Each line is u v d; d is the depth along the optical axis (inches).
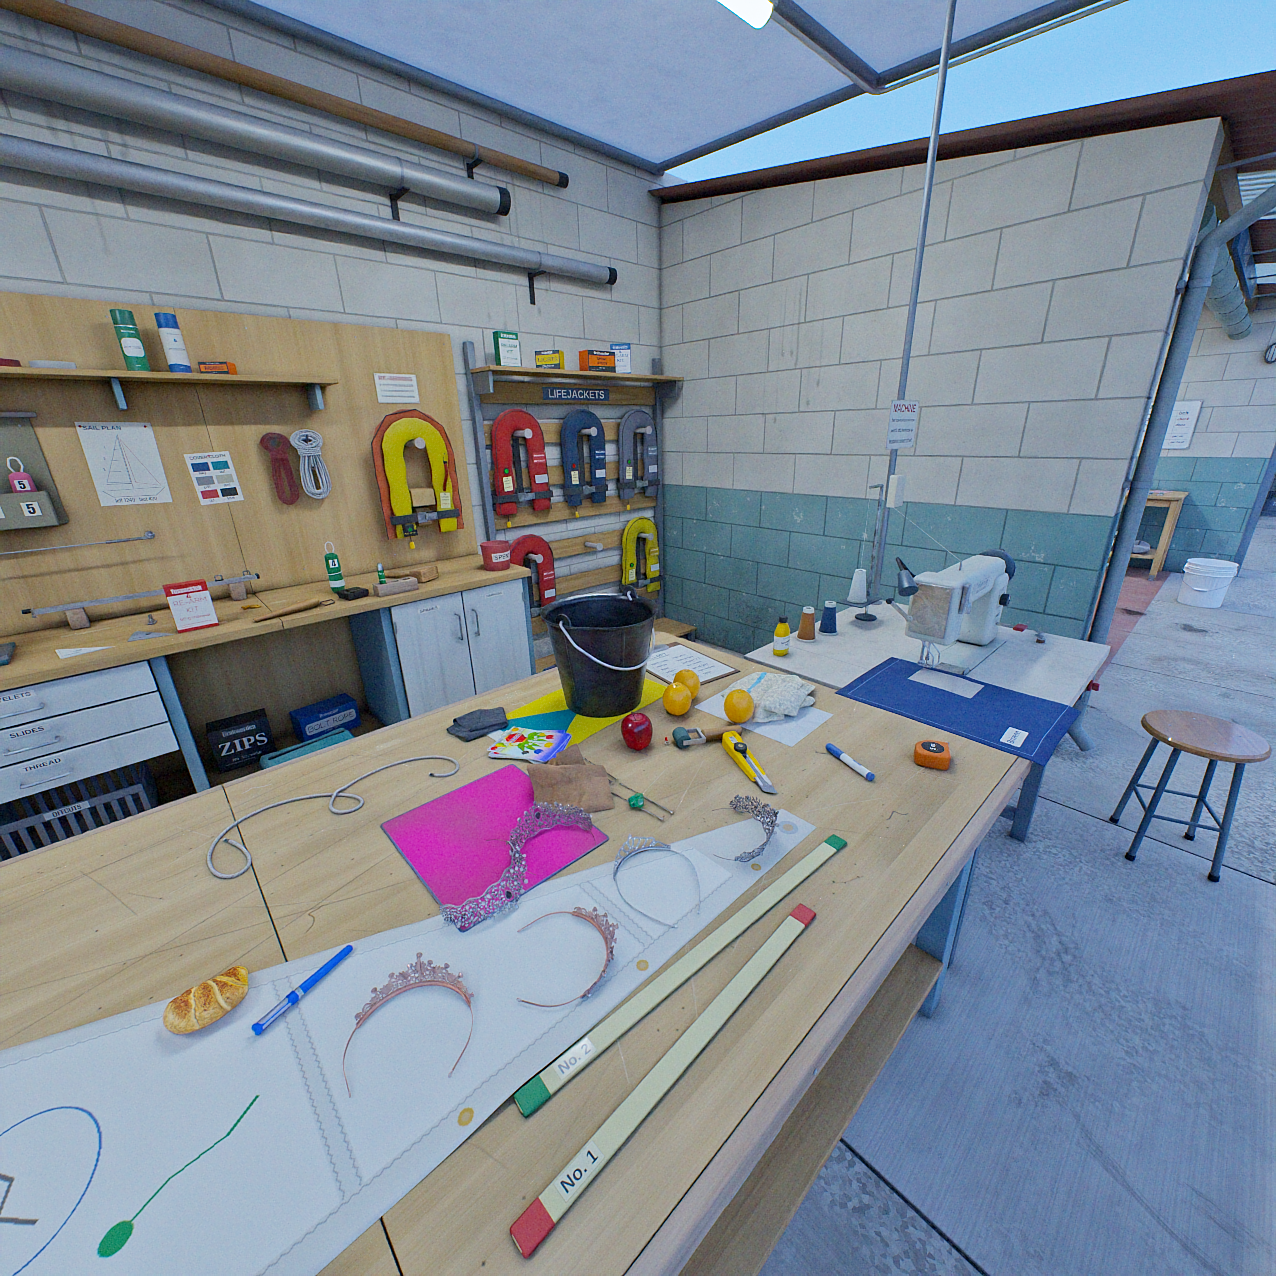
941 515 107.38
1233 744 70.81
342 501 103.63
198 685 95.42
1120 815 85.65
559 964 30.80
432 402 110.33
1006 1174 46.38
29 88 66.74
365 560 108.90
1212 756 69.53
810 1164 40.57
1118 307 82.32
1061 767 100.28
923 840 39.26
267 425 93.16
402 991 29.37
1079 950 65.73
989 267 92.26
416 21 82.29
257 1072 25.89
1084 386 87.35
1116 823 86.12
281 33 83.54
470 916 33.89
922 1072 53.81
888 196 100.28
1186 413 209.35
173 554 88.89
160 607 89.38
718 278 129.62
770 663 69.14
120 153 75.62
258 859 39.06
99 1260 20.09
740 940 31.98
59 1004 29.31
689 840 39.80
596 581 150.09
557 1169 22.26
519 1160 22.56
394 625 94.41
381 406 104.25
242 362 88.99
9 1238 20.69
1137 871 76.93
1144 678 133.51
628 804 43.81
